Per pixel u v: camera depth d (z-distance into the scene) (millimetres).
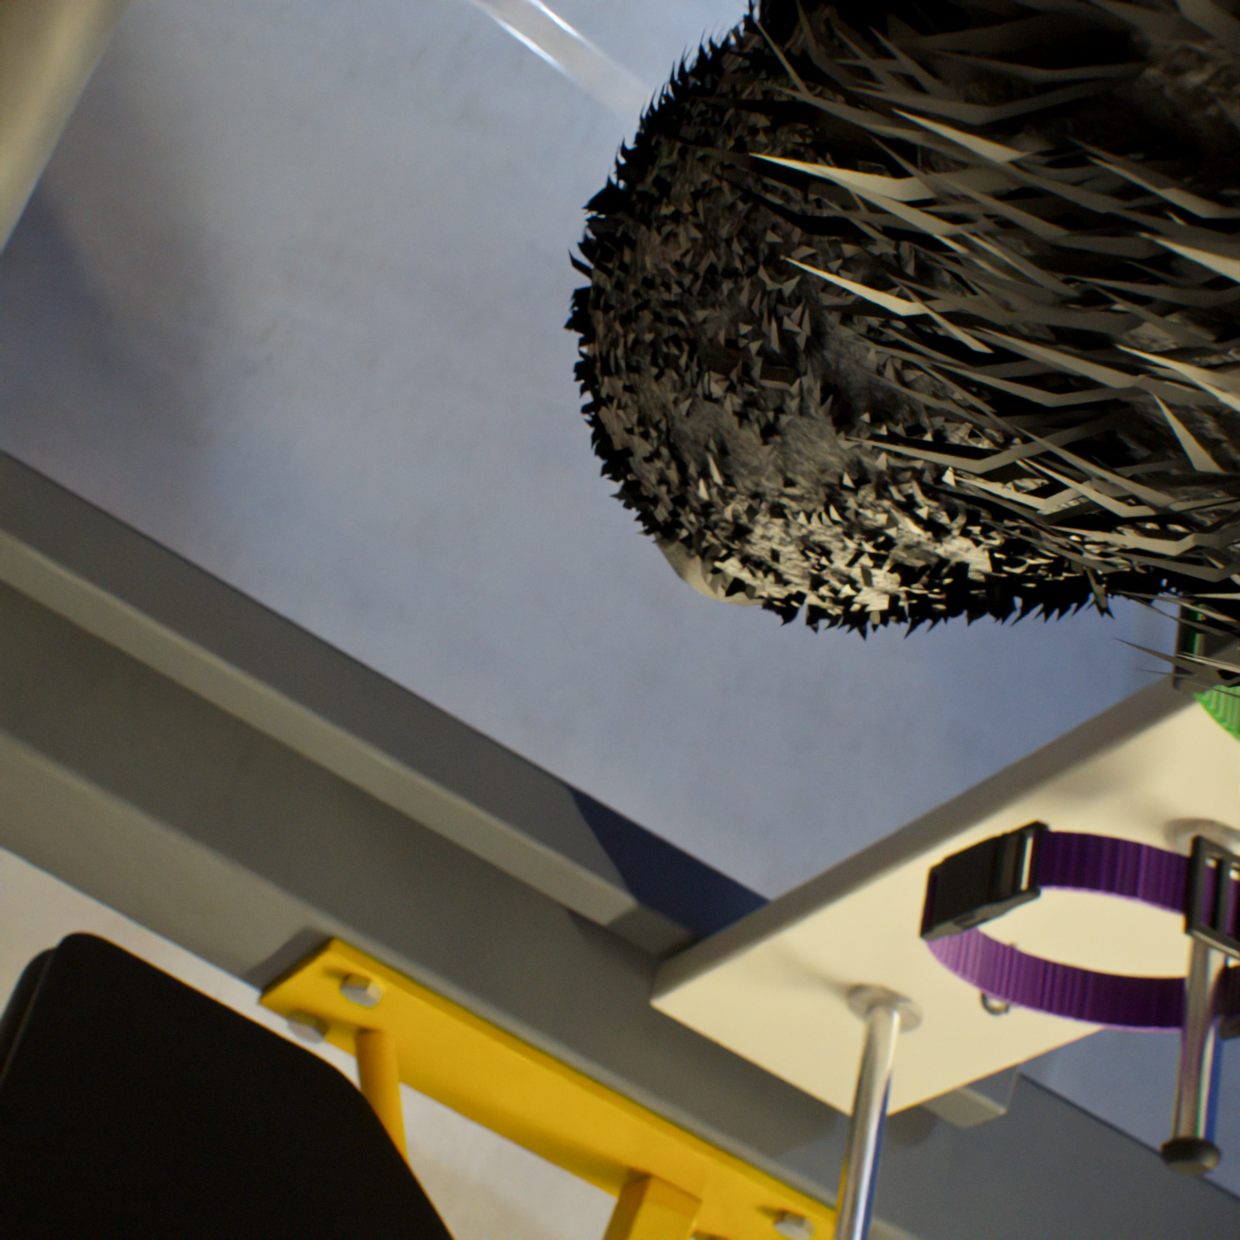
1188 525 128
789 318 215
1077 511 125
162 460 1213
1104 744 701
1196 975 695
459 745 900
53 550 858
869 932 827
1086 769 709
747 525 235
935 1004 852
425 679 1256
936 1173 974
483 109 1391
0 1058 81
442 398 1315
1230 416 117
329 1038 969
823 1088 935
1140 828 724
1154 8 98
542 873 913
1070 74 99
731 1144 940
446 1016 914
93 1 702
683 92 233
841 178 108
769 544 235
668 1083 937
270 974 954
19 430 1176
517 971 927
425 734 895
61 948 85
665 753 1321
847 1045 899
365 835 920
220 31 1311
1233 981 701
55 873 948
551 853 901
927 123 98
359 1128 87
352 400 1284
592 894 913
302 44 1337
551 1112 953
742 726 1355
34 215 1216
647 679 1330
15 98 742
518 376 1346
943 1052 879
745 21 243
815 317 212
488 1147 1192
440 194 1356
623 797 1298
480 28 1409
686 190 228
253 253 1279
